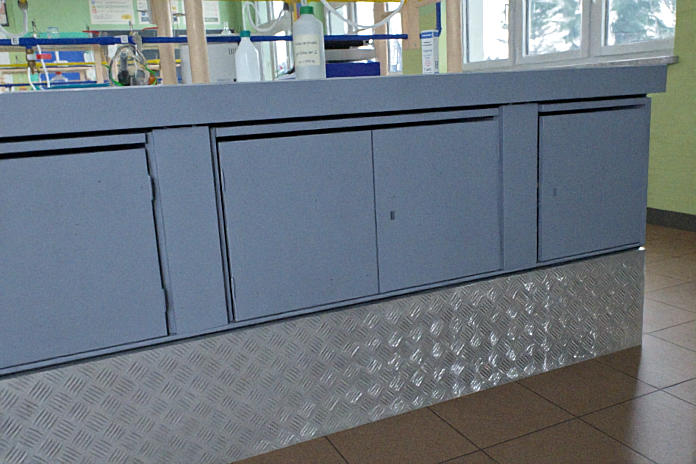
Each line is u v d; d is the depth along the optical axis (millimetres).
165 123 1279
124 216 1299
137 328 1348
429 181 1595
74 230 1264
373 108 1468
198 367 1420
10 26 9617
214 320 1417
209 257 1389
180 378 1406
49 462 1317
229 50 2573
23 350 1261
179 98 1283
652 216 3700
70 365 1308
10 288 1232
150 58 10507
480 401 1719
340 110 1435
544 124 1719
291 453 1517
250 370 1474
